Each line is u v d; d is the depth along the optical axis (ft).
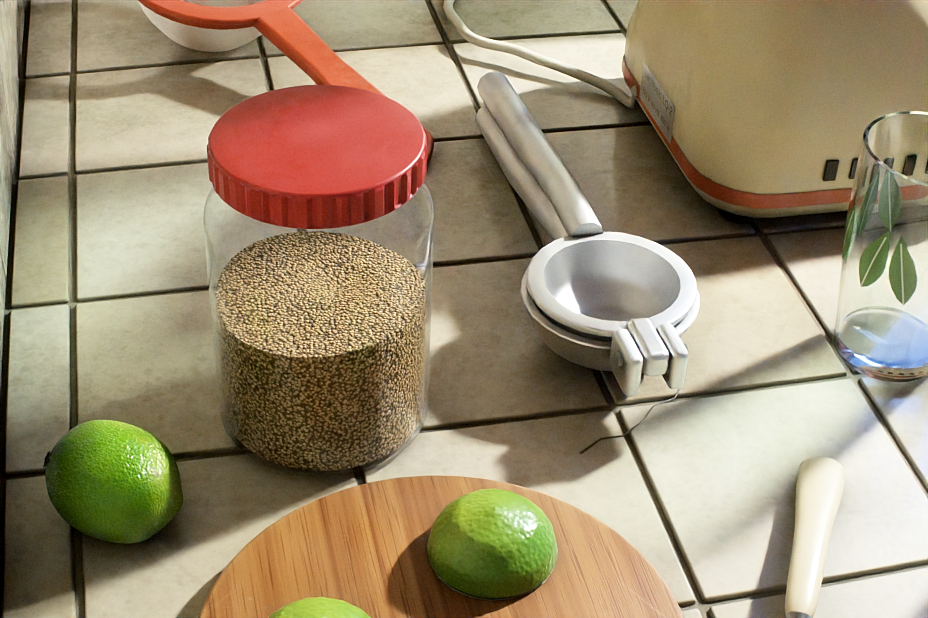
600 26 2.884
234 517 1.776
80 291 2.133
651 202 2.373
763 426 1.940
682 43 2.313
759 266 2.238
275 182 1.601
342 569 1.661
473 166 2.443
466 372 2.014
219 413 1.927
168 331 2.063
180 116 2.550
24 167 2.404
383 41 2.802
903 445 1.918
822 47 2.142
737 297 2.172
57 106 2.571
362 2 2.939
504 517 1.641
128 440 1.685
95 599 1.659
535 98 2.639
